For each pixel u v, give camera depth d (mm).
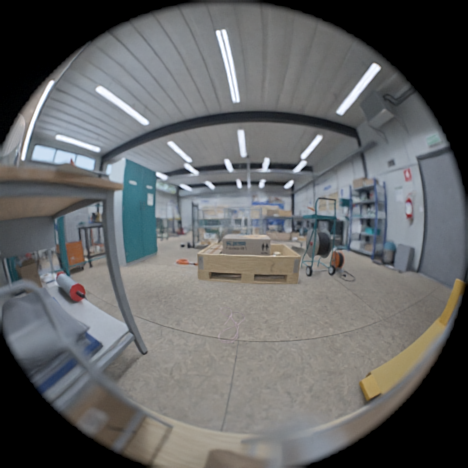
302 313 886
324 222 3743
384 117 676
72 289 521
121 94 1200
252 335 728
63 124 944
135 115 1674
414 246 912
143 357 483
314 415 147
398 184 1171
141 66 724
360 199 2395
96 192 337
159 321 819
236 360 541
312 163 5031
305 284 1370
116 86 931
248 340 687
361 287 1048
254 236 1845
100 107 1249
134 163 1826
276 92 1647
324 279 1429
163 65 865
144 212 2275
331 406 153
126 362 412
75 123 1213
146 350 524
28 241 329
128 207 1868
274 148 4249
